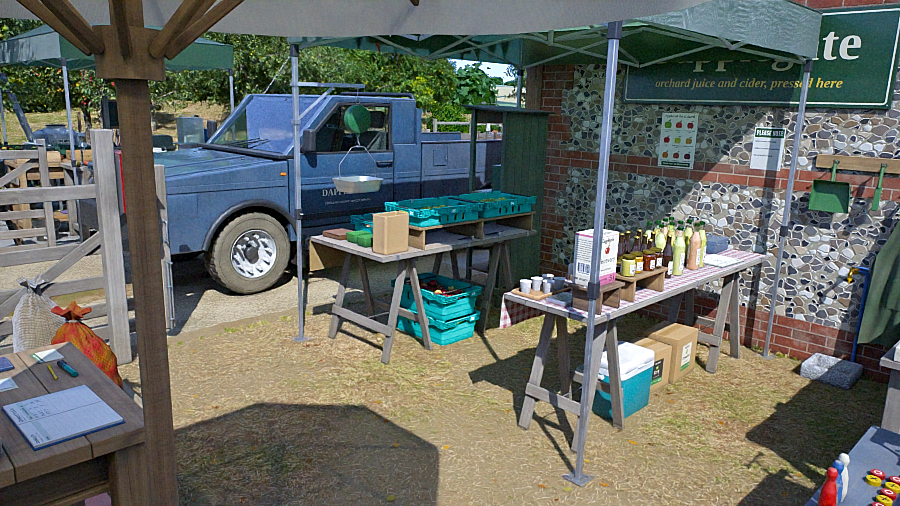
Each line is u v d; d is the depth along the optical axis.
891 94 4.023
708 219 4.980
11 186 7.917
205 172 5.328
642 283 3.572
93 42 0.754
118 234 4.044
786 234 4.477
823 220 4.411
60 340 3.089
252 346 4.603
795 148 4.349
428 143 6.942
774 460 3.305
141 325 0.867
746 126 4.686
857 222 4.268
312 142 5.758
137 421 1.773
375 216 4.133
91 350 3.076
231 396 3.822
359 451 3.265
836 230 4.363
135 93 0.803
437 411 3.717
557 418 3.679
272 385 3.971
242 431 3.425
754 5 3.436
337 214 6.258
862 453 2.360
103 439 1.678
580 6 1.186
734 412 3.800
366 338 4.829
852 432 3.597
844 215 4.317
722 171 4.852
